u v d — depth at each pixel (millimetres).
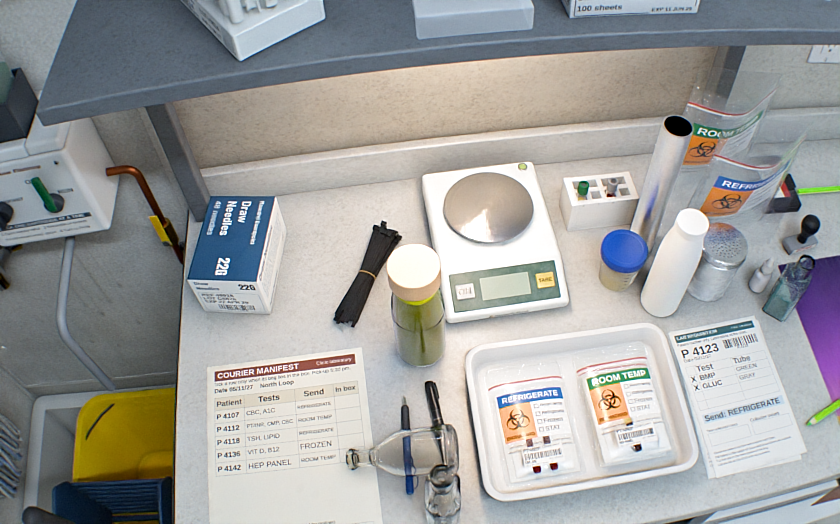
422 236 1060
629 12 624
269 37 604
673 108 1088
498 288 962
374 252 1019
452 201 1016
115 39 639
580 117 1085
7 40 802
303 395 923
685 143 832
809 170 1116
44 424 1590
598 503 828
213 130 1008
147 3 670
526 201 1012
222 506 839
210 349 965
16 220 930
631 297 990
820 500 927
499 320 977
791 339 939
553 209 1081
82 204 927
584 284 1005
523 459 845
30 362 1490
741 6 638
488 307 957
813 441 852
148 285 1302
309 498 844
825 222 1053
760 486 824
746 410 884
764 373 912
